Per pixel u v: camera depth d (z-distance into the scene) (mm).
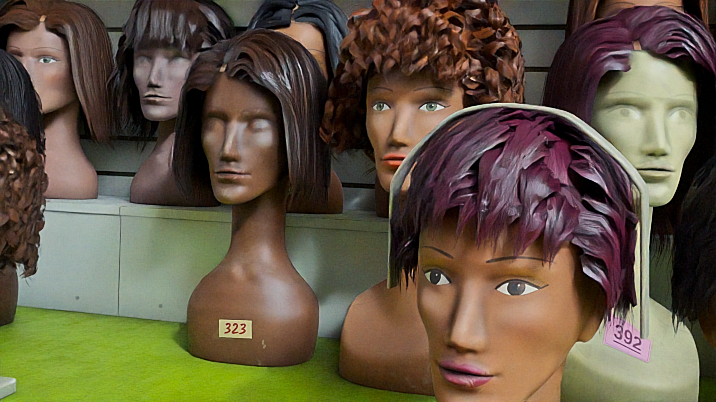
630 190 533
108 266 1164
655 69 738
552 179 484
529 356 486
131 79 1270
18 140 703
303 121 871
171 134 1232
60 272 1186
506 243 476
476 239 474
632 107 748
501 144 503
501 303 481
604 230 481
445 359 493
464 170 485
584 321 517
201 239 1122
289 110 853
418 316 853
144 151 1429
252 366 907
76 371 853
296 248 1084
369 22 783
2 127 686
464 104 800
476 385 479
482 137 501
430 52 740
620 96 749
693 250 511
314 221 1072
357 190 1326
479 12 818
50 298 1192
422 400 801
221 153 852
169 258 1136
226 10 1376
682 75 741
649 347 814
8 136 693
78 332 1044
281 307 911
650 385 778
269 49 867
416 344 833
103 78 1266
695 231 513
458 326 478
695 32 738
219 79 873
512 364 482
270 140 868
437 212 488
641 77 739
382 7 776
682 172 865
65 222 1180
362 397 802
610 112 758
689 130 748
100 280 1168
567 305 488
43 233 1191
